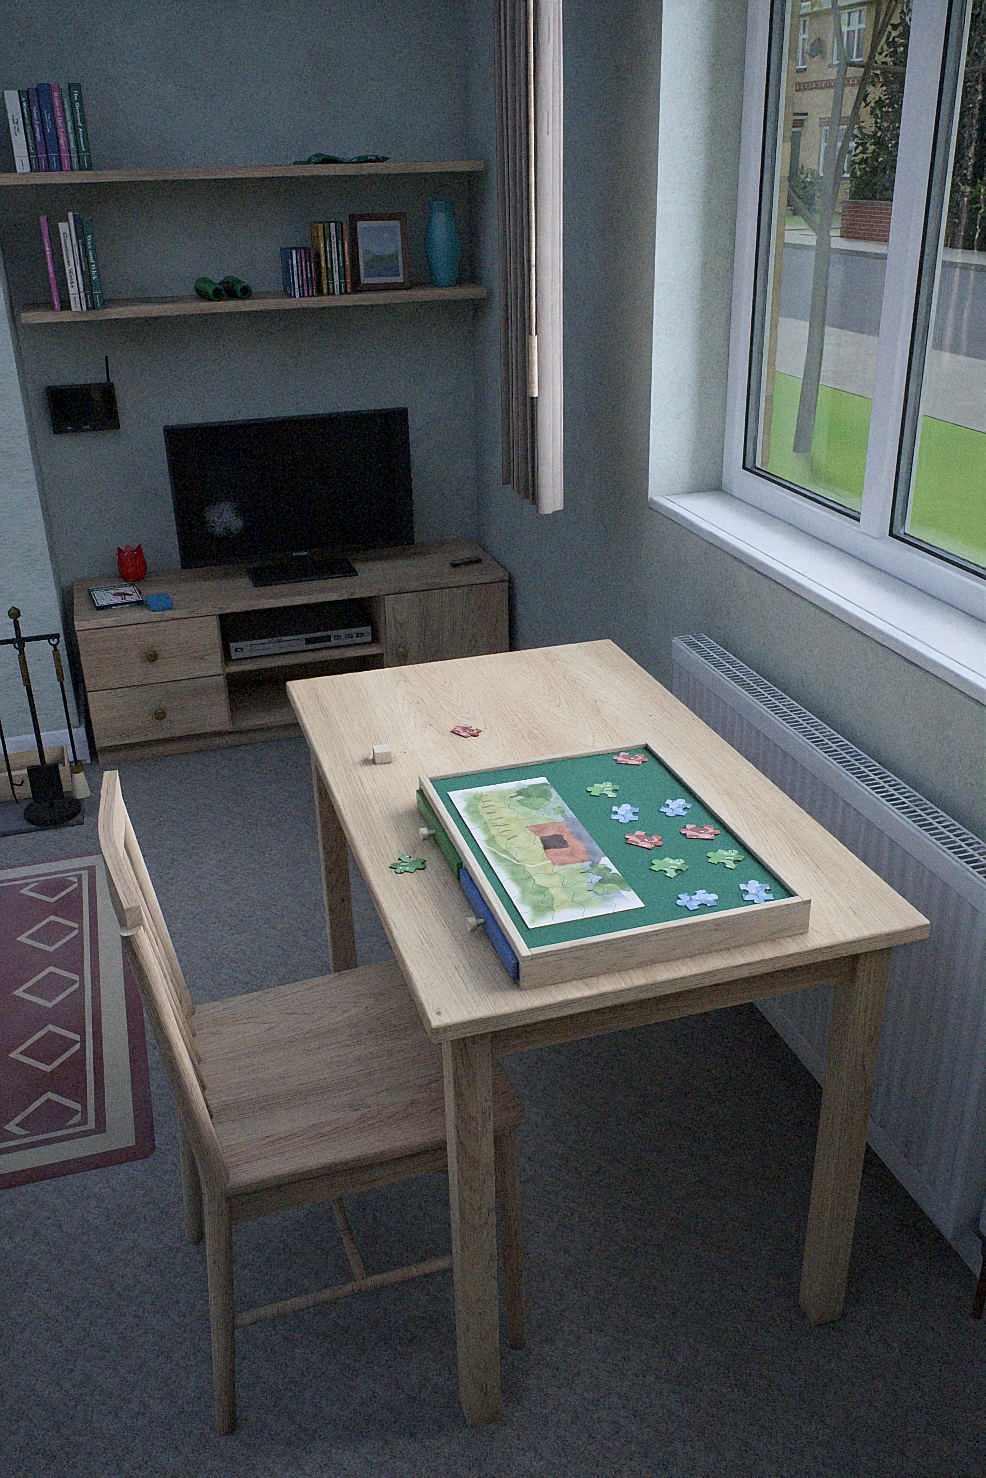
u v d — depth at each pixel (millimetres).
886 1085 2027
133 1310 1980
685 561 2697
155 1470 1737
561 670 2402
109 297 3619
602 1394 1829
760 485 2705
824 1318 1920
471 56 3578
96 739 3687
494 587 3865
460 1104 1531
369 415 3747
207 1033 1882
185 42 3419
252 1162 1638
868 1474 1708
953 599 2122
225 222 3629
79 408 3666
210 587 3790
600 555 3176
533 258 2482
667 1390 1832
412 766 2040
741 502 2778
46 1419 1811
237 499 3732
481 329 3868
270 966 2817
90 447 3769
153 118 3469
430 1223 2130
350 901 2532
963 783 1875
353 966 2597
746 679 2367
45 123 3188
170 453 3622
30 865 3233
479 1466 1732
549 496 2714
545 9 2325
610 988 1490
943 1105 1881
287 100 3549
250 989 2741
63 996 2722
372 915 2997
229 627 3891
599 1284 2007
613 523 3061
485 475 4057
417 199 3758
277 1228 2127
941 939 1824
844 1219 1838
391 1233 2112
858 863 1735
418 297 3631
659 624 2881
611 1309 1963
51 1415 1816
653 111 2531
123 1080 2469
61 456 3755
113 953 2866
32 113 3177
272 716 3881
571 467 3284
